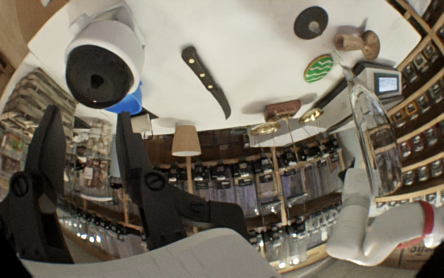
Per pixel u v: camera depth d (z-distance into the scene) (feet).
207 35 0.652
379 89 0.799
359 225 0.391
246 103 1.377
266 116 1.554
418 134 1.161
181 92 1.075
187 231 3.570
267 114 1.495
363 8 0.430
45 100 0.489
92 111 1.105
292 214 3.901
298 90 1.258
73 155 6.302
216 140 6.421
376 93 0.804
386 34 0.540
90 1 0.316
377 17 0.445
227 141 6.363
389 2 1.307
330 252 0.396
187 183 4.540
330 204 3.402
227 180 4.493
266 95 1.279
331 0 0.449
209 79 0.887
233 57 0.815
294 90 1.250
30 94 0.340
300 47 0.765
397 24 0.413
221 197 5.266
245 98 1.285
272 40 0.714
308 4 0.496
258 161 4.506
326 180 4.937
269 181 4.040
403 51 0.643
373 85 0.793
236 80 1.026
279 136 2.657
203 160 6.047
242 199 5.163
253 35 0.678
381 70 0.780
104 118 1.281
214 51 0.756
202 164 4.321
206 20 0.574
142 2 0.425
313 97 1.440
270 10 0.544
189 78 0.939
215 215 0.179
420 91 1.094
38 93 0.419
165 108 1.269
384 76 0.787
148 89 0.973
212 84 0.939
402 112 1.759
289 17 0.575
